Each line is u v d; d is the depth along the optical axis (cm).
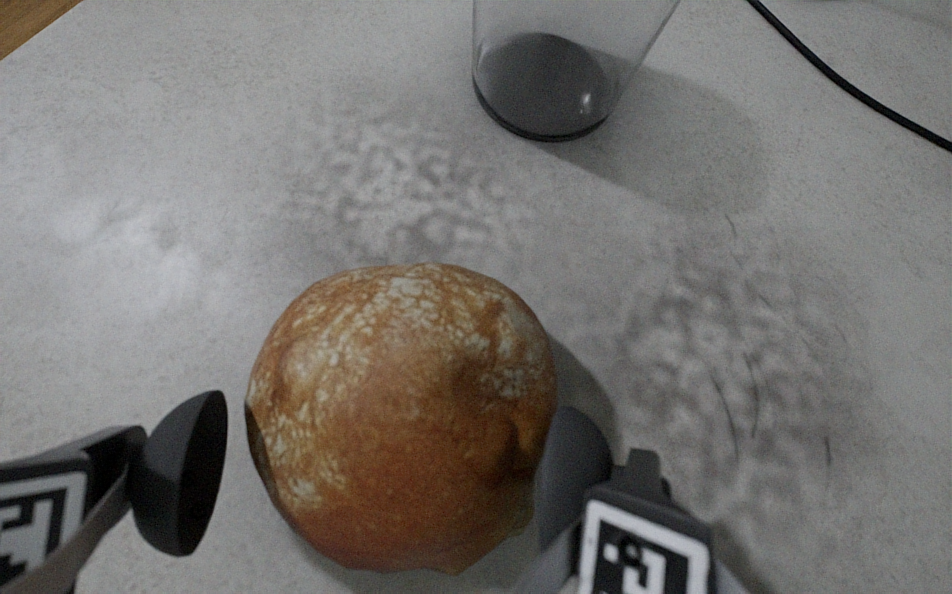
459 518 8.9
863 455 15.5
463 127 19.0
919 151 21.4
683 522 5.3
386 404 8.4
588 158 19.1
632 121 20.2
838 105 22.0
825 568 14.0
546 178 18.5
